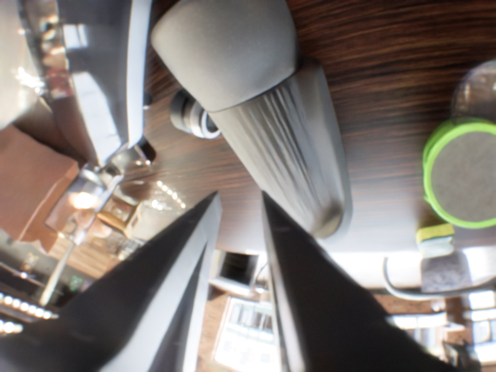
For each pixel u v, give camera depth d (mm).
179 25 72
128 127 158
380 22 104
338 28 118
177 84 192
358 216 308
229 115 114
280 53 91
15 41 147
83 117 110
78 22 66
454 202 113
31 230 381
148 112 233
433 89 126
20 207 293
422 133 163
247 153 139
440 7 77
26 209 299
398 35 106
